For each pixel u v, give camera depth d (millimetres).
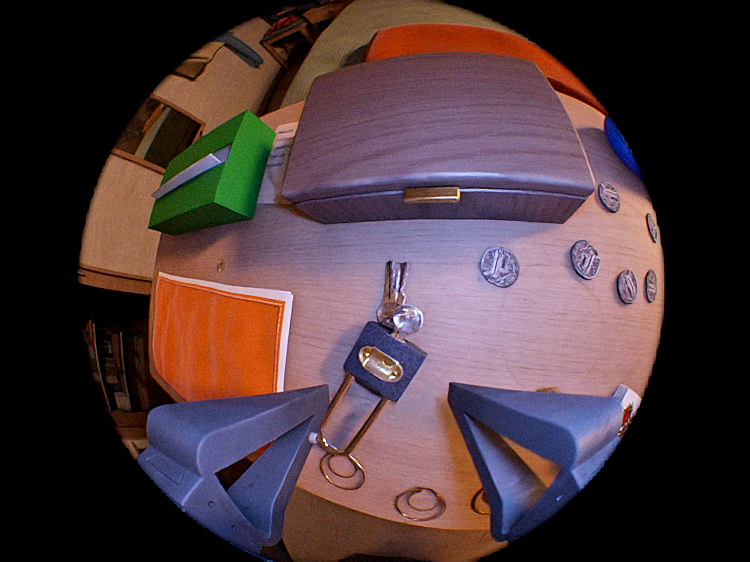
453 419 140
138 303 1923
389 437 152
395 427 152
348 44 476
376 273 169
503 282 137
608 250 113
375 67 128
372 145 119
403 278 159
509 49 275
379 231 172
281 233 203
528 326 131
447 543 189
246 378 192
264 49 1143
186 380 234
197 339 226
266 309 192
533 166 90
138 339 1790
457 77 107
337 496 159
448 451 137
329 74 142
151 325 295
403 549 207
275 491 52
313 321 182
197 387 223
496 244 144
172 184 209
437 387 146
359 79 131
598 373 107
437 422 143
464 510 123
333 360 173
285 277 196
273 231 207
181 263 266
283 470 60
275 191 213
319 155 131
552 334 125
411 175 110
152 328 292
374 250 172
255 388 189
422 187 115
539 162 89
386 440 153
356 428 161
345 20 528
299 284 190
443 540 193
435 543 195
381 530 226
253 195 214
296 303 189
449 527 123
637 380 86
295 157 137
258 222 216
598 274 116
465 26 293
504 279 137
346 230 181
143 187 770
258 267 209
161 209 225
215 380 209
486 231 147
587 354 113
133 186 705
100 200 494
